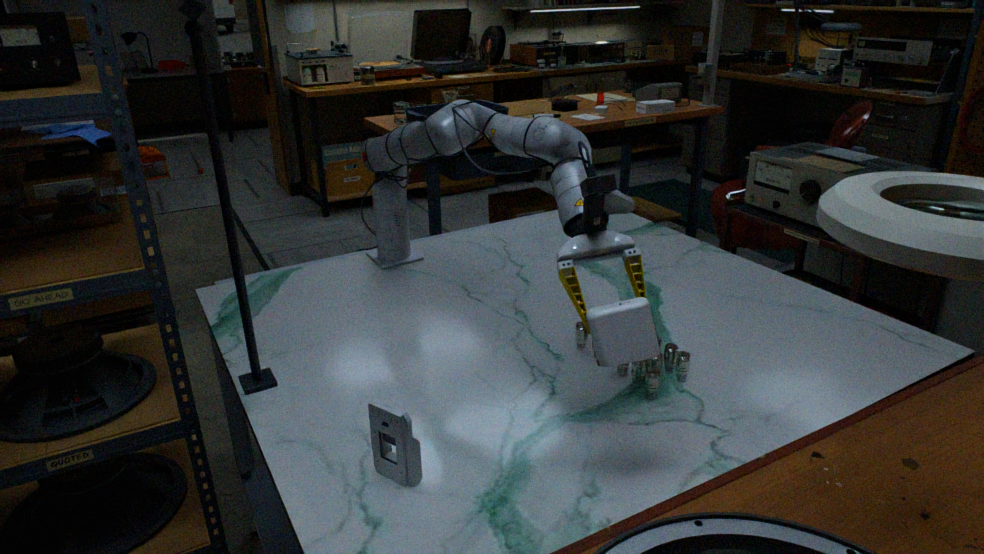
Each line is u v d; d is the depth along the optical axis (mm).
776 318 1498
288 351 1398
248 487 1817
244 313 1219
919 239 551
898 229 564
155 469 2022
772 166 2066
